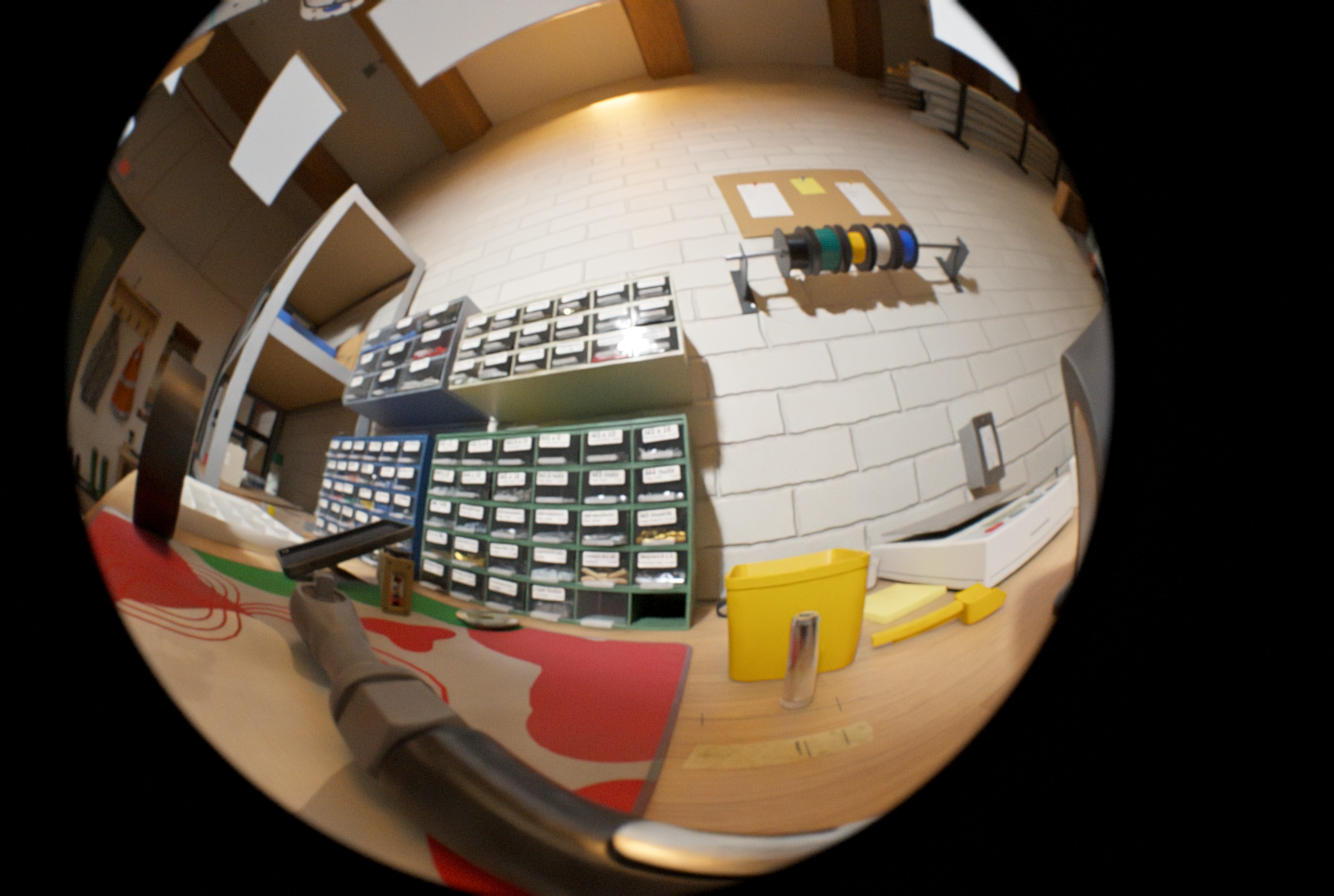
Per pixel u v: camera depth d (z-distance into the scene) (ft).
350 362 2.432
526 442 1.275
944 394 1.028
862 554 0.407
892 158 1.835
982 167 1.209
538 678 0.436
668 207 2.390
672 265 2.081
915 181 1.617
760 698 0.291
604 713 0.311
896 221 1.542
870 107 2.394
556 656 0.568
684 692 0.373
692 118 3.194
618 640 0.705
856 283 1.527
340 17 2.387
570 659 0.554
